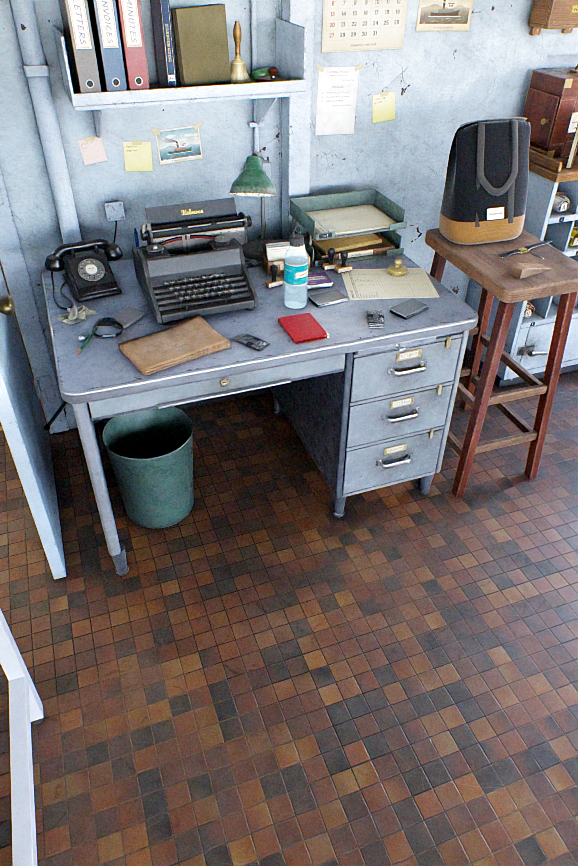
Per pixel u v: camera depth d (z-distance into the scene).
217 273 1.910
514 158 2.022
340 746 1.640
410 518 2.267
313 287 2.015
